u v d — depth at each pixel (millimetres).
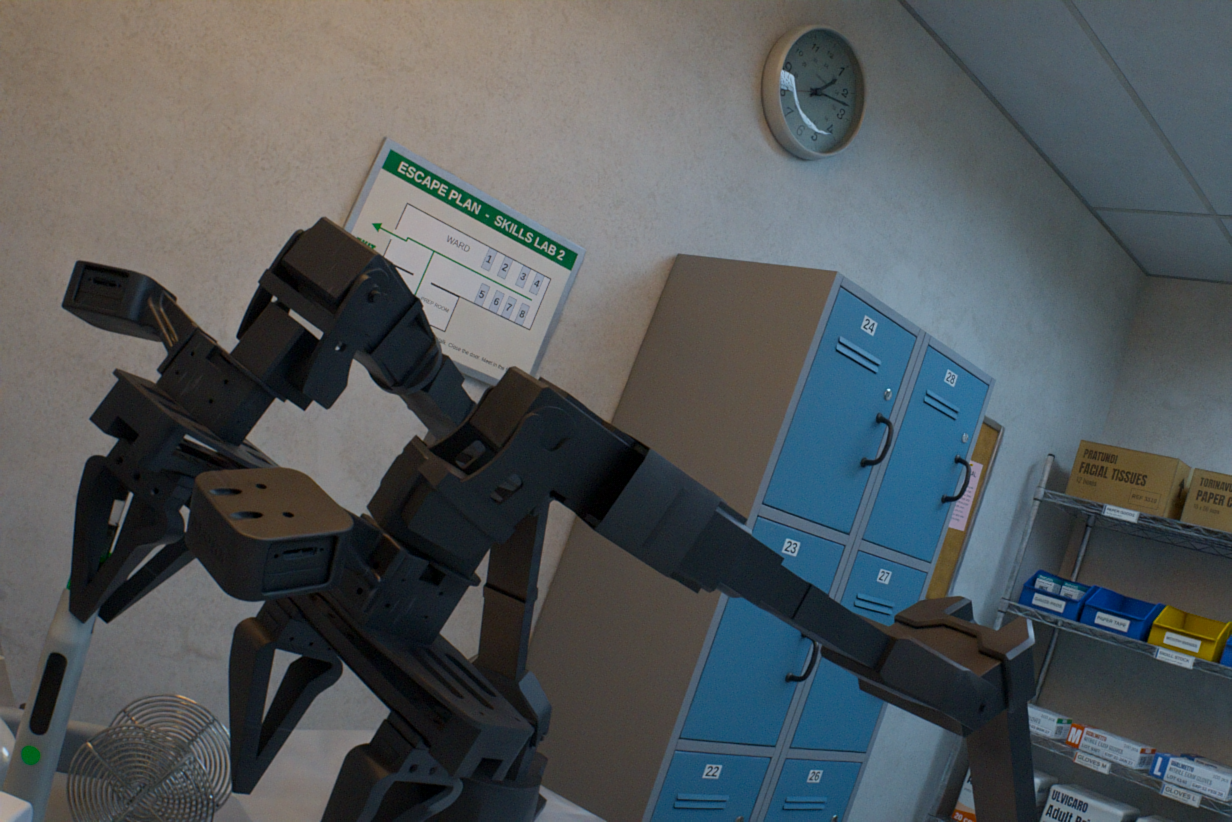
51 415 1192
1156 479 3078
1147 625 2907
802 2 2280
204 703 1387
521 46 1746
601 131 1906
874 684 552
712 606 1654
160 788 429
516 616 826
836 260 2469
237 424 434
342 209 1525
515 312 1790
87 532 380
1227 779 2564
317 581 314
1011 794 622
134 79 1240
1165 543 3385
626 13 1914
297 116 1446
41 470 1183
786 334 1804
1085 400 3561
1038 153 3135
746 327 1870
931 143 2710
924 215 2720
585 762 1677
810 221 2384
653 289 2049
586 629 1804
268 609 380
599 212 1925
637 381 1991
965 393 2146
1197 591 3252
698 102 2083
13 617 1151
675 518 410
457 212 1677
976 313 2963
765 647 1751
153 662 1321
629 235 1987
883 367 1922
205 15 1308
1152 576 3364
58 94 1157
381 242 1573
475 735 335
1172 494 3050
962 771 3226
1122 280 3686
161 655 1331
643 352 2016
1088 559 3525
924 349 2017
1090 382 3575
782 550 1759
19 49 1105
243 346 443
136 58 1238
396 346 527
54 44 1142
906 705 574
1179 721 3104
